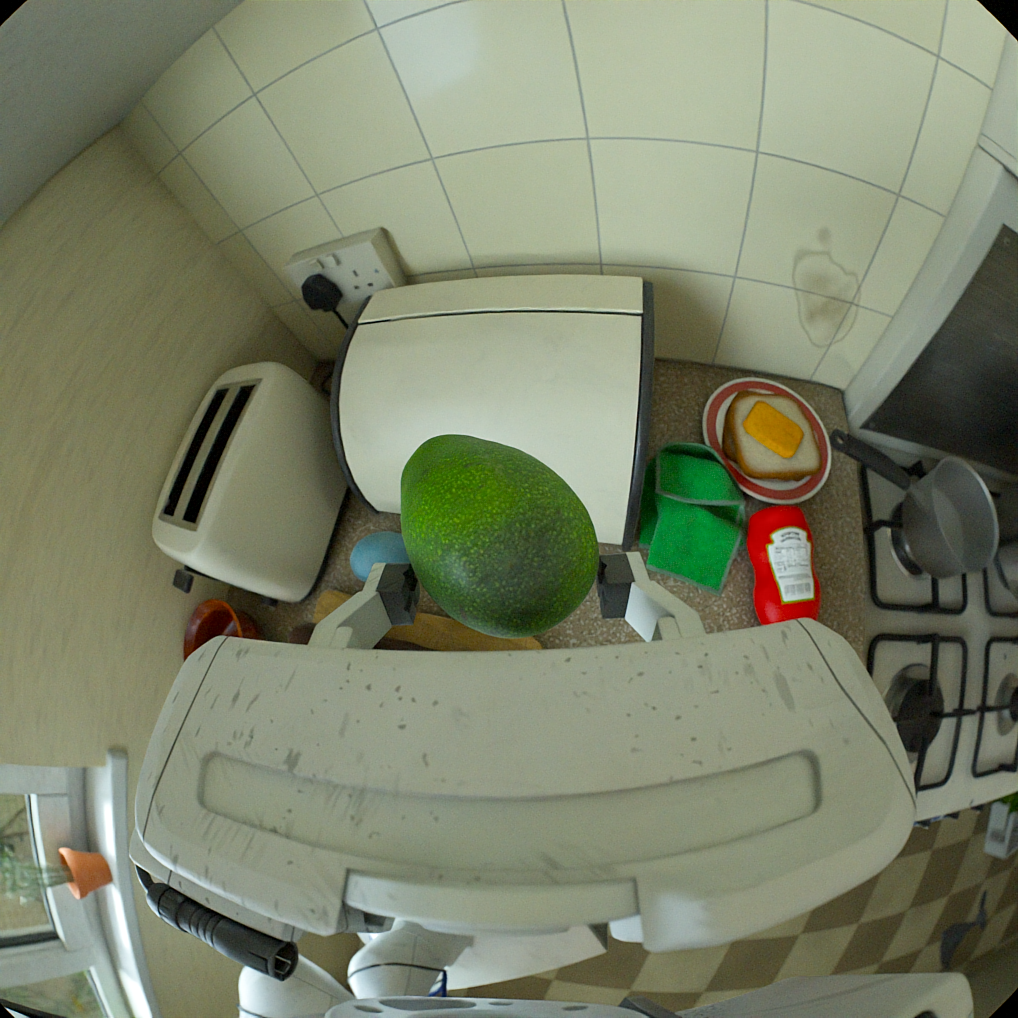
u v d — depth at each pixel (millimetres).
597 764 68
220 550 330
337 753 72
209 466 360
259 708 80
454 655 95
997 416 231
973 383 225
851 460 371
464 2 120
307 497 436
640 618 124
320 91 195
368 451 400
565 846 56
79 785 264
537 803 64
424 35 150
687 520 380
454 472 125
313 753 72
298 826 59
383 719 80
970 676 255
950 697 261
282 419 382
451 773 69
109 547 326
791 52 92
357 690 86
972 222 98
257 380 374
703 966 646
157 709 381
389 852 56
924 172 110
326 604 450
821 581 340
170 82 132
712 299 367
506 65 176
